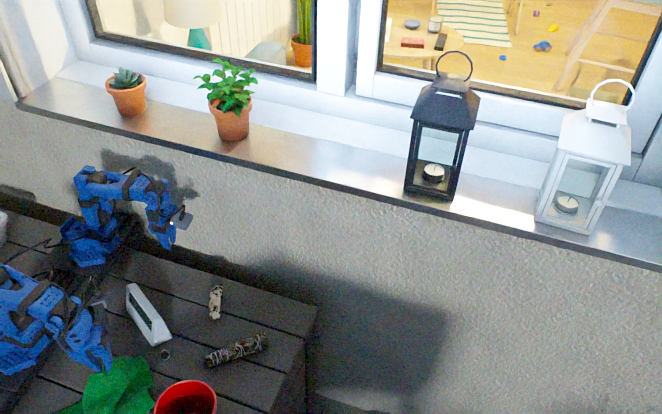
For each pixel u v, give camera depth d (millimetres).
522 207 1005
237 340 1162
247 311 1220
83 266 1243
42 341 1037
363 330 1381
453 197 1006
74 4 1273
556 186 915
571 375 1212
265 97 1250
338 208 1136
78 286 1218
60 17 1301
